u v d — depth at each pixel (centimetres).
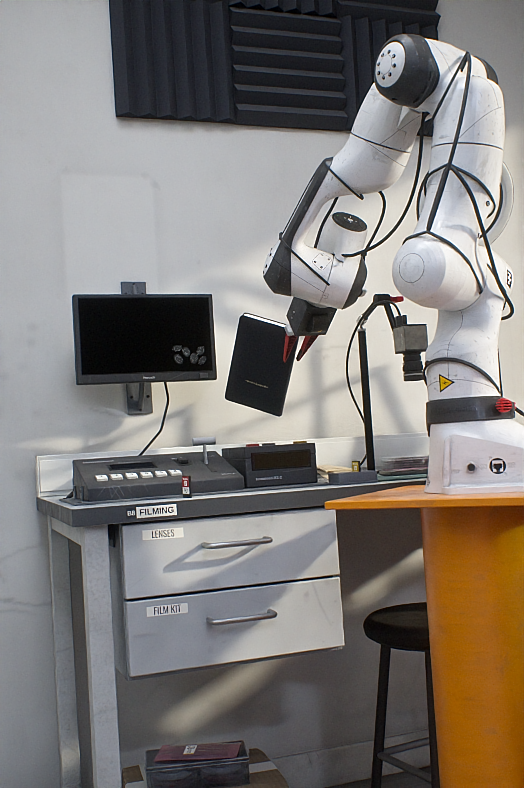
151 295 203.0
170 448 207.3
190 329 205.4
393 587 230.8
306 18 230.6
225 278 221.9
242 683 215.7
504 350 247.2
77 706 202.7
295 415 225.4
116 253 213.3
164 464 169.9
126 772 182.6
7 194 205.9
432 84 136.3
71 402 207.2
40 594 201.8
